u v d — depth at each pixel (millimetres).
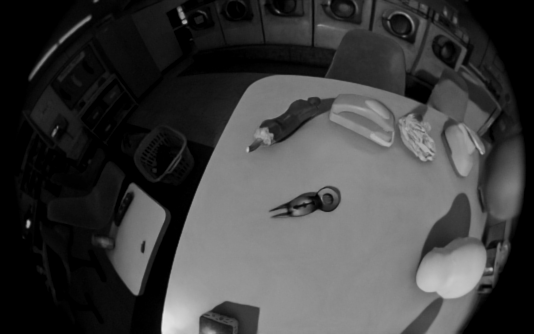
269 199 180
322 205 163
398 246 124
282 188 185
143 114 1769
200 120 1402
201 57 2090
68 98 741
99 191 607
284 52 1666
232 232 165
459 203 115
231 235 164
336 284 120
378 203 156
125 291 603
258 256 149
